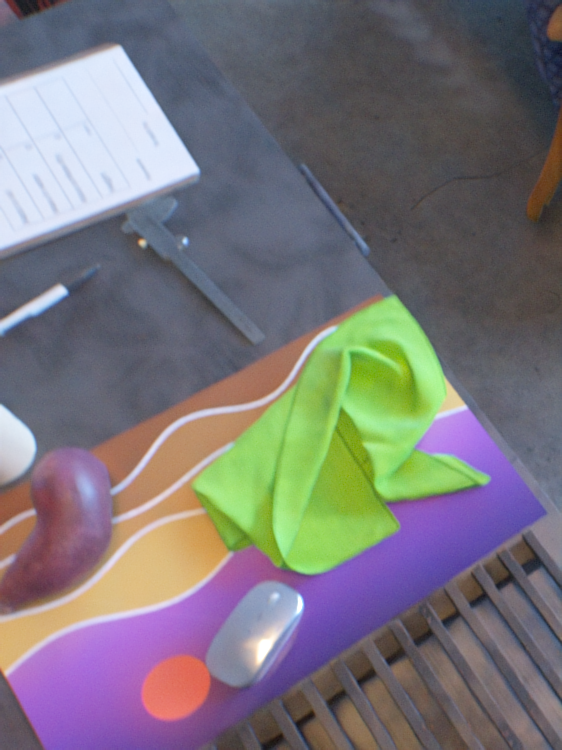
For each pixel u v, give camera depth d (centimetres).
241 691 88.2
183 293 104.7
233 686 88.4
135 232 107.4
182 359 101.6
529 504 95.5
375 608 91.2
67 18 118.1
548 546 93.9
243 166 111.1
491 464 97.2
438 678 88.8
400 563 93.0
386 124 216.4
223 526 92.9
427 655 89.6
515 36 226.1
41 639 90.1
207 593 91.7
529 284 201.2
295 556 93.1
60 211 107.7
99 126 112.1
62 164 110.0
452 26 227.0
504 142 215.1
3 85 113.8
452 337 196.1
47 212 107.6
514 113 218.1
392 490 94.8
